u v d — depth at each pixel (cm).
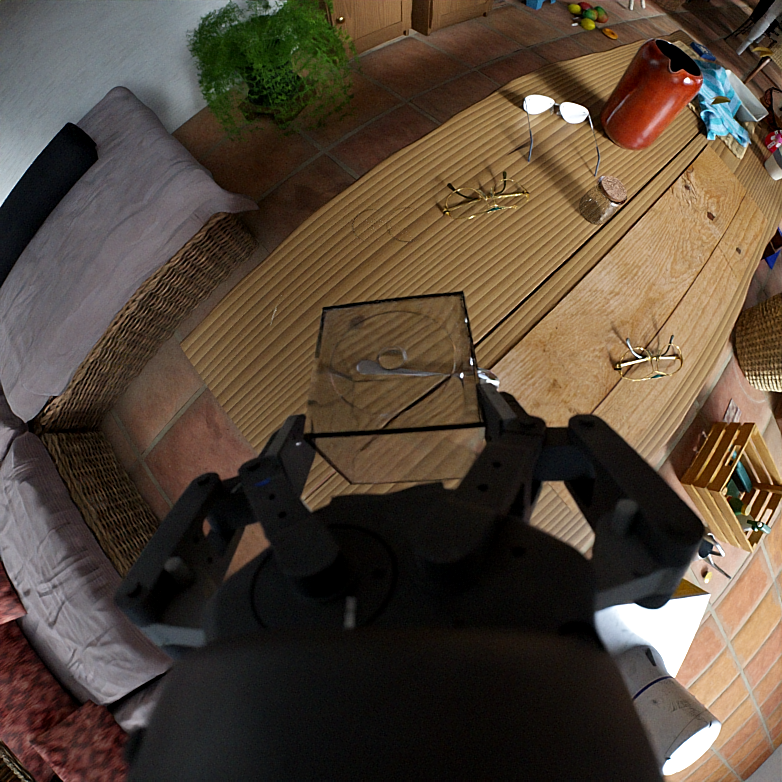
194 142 108.5
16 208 49.3
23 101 46.3
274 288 46.9
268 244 103.7
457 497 7.1
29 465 59.8
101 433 96.6
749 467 87.9
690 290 45.2
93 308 64.4
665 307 45.1
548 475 10.1
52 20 31.9
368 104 107.3
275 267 47.1
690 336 44.7
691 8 118.2
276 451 11.7
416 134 105.6
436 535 5.9
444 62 108.7
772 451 94.1
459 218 46.3
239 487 10.6
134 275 67.5
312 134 106.7
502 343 45.5
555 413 44.5
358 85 108.3
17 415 61.6
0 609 45.8
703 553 79.4
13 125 49.5
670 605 55.2
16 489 56.3
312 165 105.5
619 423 44.1
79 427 89.4
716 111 44.6
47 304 59.6
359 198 47.6
